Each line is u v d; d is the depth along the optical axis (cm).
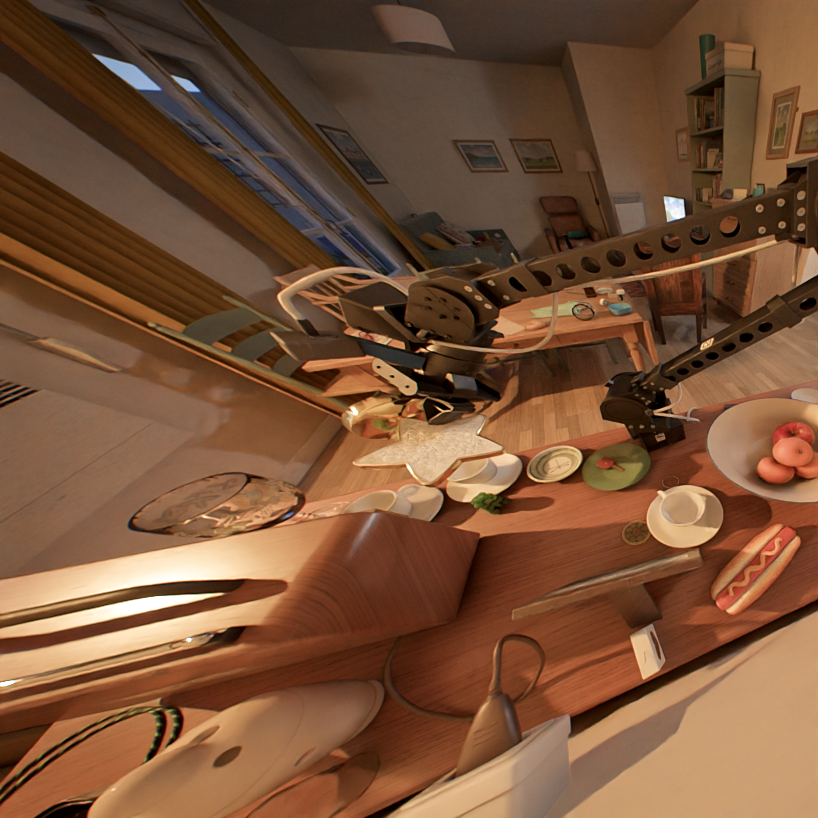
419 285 25.7
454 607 32.7
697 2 218.7
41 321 94.4
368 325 29.3
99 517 89.7
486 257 341.4
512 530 42.0
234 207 148.7
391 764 25.4
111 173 125.0
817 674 18.7
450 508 44.9
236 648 19.3
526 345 127.8
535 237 475.6
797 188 19.7
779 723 14.9
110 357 104.3
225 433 124.4
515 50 297.4
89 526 87.6
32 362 90.0
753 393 193.1
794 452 41.7
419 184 383.5
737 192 224.7
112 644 19.5
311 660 30.9
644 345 168.9
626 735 21.8
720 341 33.9
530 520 43.2
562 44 285.5
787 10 161.3
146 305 107.3
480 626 33.1
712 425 48.4
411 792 24.3
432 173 379.5
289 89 256.8
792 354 233.4
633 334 143.0
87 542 86.3
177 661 18.8
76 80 111.7
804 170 22.9
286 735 21.1
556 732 18.6
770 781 11.2
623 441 55.7
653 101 332.5
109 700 21.9
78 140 119.7
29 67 115.4
